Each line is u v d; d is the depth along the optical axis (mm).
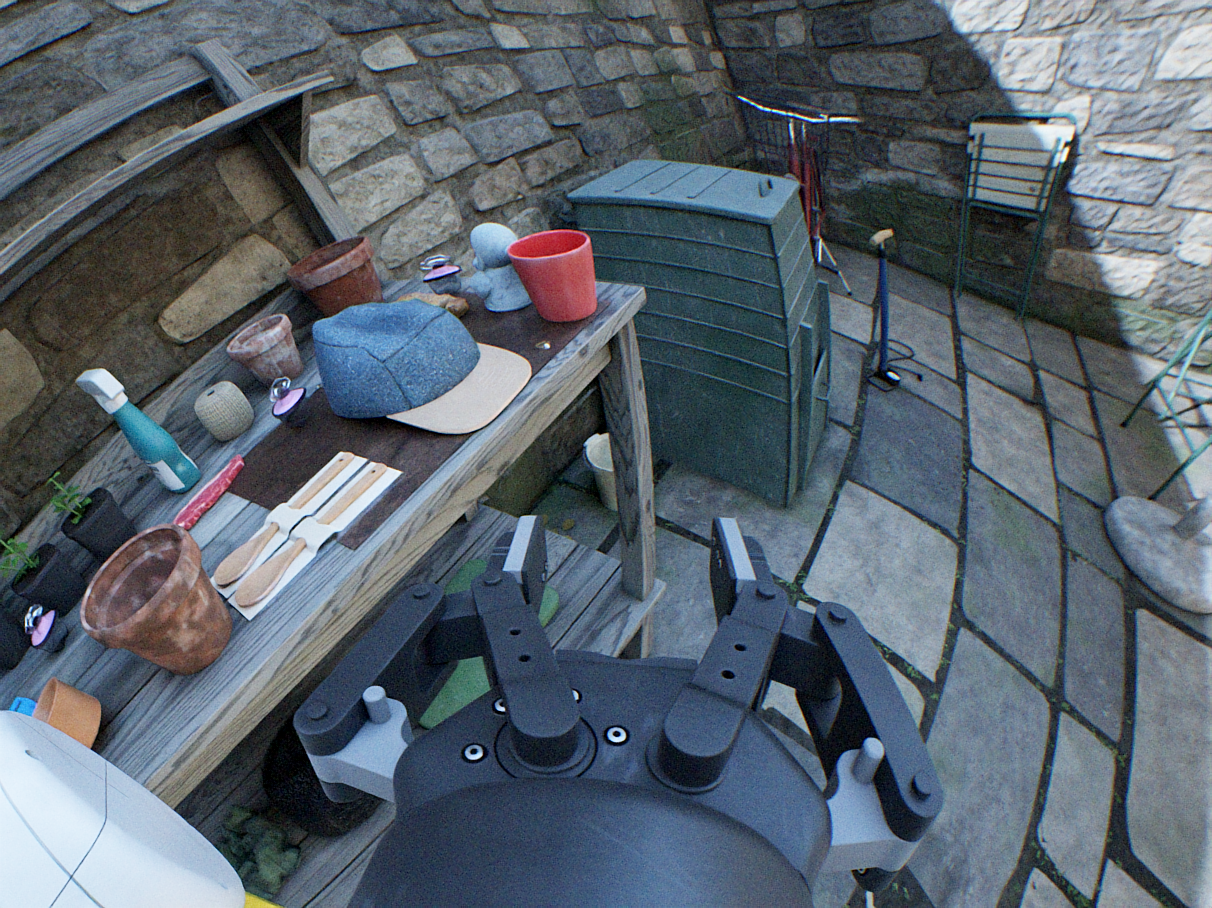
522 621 107
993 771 367
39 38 343
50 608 738
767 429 843
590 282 430
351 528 504
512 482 1341
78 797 193
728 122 765
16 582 729
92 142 523
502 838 54
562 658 104
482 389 483
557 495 1407
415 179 747
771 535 954
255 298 792
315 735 115
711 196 521
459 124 688
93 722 530
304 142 560
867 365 805
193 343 804
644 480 682
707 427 1017
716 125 775
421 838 65
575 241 425
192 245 695
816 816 55
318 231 728
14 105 421
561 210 898
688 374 949
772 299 571
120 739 542
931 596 587
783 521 941
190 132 437
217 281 744
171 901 194
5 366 681
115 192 495
